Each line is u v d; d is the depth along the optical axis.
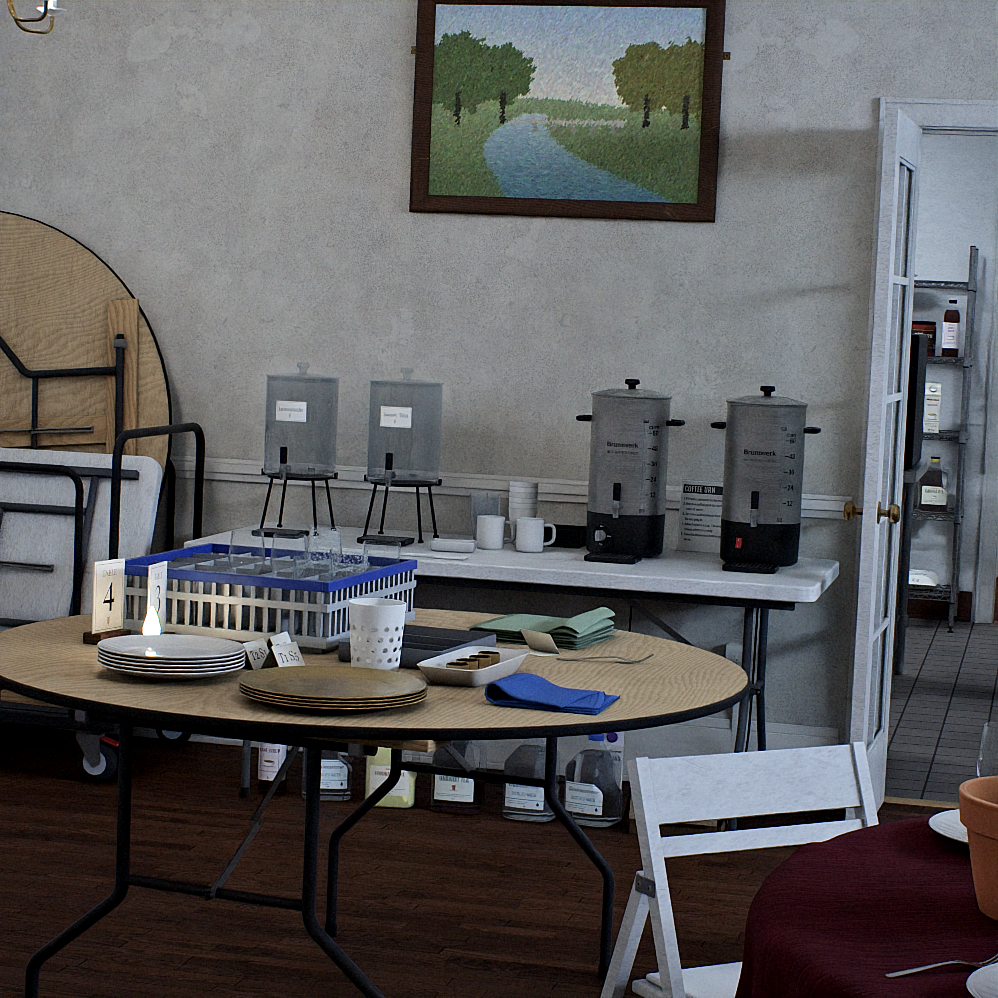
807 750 3.712
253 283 7.428
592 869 6.088
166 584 4.672
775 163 7.013
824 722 7.098
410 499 7.356
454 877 5.941
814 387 7.033
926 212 11.344
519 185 7.190
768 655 7.124
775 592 6.301
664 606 7.189
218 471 7.479
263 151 7.389
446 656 4.443
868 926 2.724
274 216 7.395
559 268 7.191
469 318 7.269
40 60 7.545
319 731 3.853
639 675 4.521
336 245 7.354
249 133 7.395
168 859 5.995
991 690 9.329
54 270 7.524
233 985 4.931
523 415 7.251
